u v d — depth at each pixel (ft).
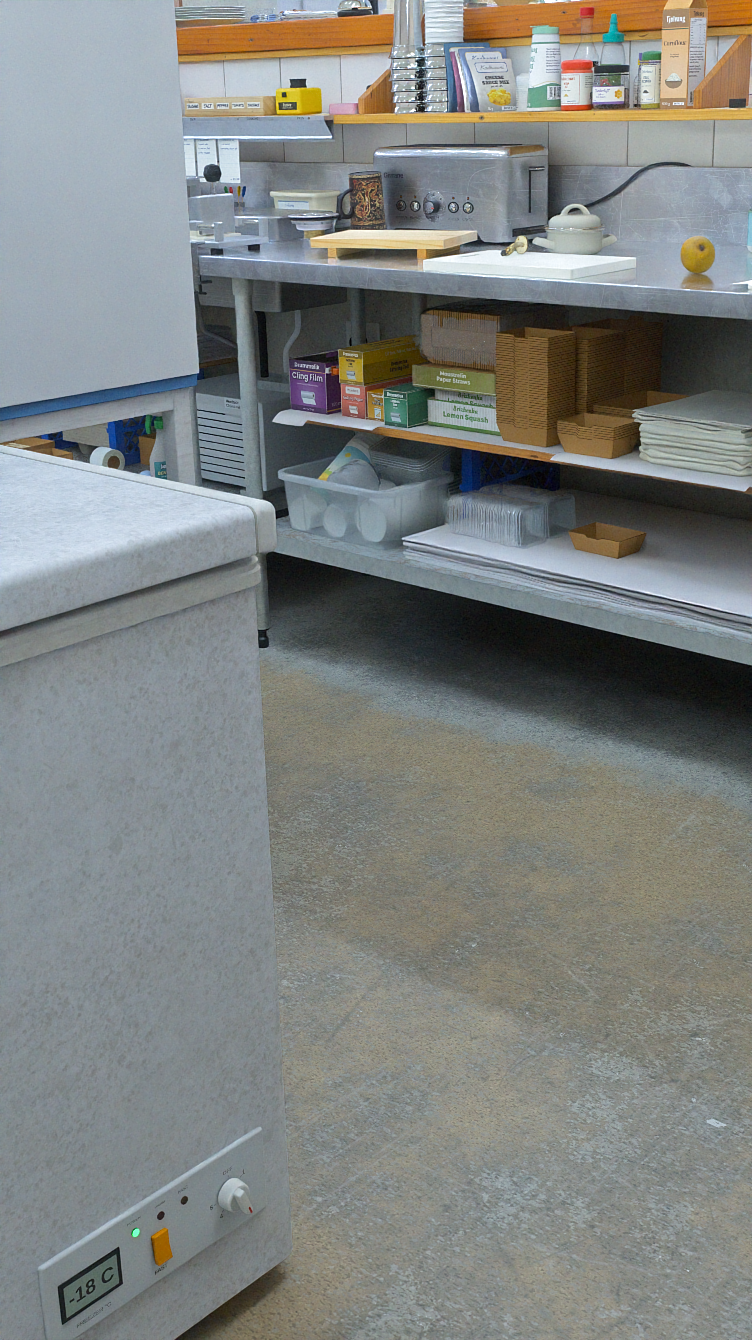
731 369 11.477
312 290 12.578
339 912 8.384
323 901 8.502
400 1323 5.595
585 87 11.055
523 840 9.120
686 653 12.006
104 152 7.496
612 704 11.068
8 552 4.357
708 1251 5.894
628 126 11.501
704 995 7.530
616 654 12.028
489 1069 7.013
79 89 7.331
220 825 5.016
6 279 7.284
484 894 8.526
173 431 8.229
